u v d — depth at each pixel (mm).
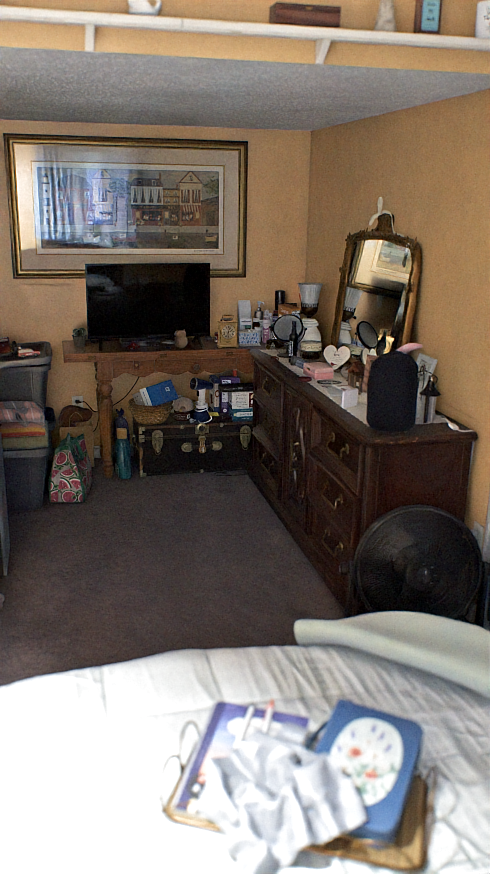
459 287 3198
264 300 5128
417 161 3501
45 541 3911
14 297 4768
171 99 3411
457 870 1272
